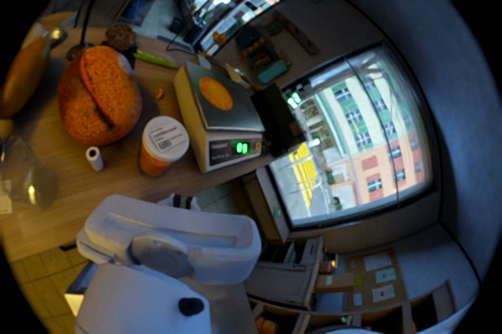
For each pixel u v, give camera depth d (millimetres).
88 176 109
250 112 445
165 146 152
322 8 652
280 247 1523
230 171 407
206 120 254
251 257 91
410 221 643
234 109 362
